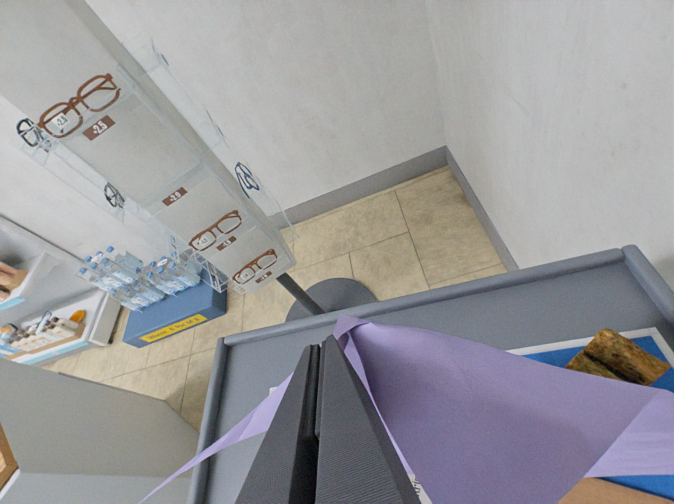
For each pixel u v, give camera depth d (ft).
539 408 0.223
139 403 4.300
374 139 4.892
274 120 4.508
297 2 3.490
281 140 4.759
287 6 3.509
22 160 4.621
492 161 3.208
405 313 1.140
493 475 0.209
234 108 4.324
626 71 1.278
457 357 0.260
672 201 1.274
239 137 4.659
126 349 6.104
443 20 3.205
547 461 0.202
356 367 0.464
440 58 3.762
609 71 1.362
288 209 5.816
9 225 5.380
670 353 0.792
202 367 5.108
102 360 6.212
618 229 1.658
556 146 1.965
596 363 0.768
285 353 1.249
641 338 0.831
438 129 4.862
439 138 4.986
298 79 4.111
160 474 2.875
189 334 5.640
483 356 0.261
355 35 3.787
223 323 5.455
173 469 3.090
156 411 4.363
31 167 4.720
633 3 1.149
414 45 3.930
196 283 5.565
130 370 5.740
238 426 0.399
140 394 4.643
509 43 2.095
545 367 0.259
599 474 0.586
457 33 2.950
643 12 1.124
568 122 1.764
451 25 3.031
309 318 1.239
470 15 2.539
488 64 2.520
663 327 0.831
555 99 1.809
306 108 4.417
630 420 0.210
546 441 0.208
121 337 6.368
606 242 1.798
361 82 4.214
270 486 0.172
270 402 0.377
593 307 0.919
